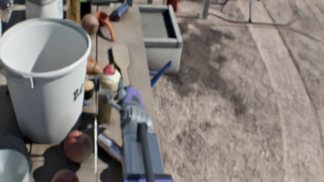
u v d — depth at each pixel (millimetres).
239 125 2342
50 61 1207
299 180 2056
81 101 1127
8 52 1077
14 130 1137
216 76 2692
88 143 1050
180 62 2767
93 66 1370
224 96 2536
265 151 2200
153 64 2572
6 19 2822
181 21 3213
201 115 2371
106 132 1180
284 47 3105
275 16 3510
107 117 1191
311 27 3448
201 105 2443
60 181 928
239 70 2780
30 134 1097
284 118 2437
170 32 2660
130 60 1474
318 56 3073
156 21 2751
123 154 803
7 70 953
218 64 2805
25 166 900
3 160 903
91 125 1194
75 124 1141
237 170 2071
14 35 1091
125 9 1705
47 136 1092
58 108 1038
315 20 3573
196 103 2452
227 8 3500
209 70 2735
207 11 3243
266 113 2455
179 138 2206
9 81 998
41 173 1033
